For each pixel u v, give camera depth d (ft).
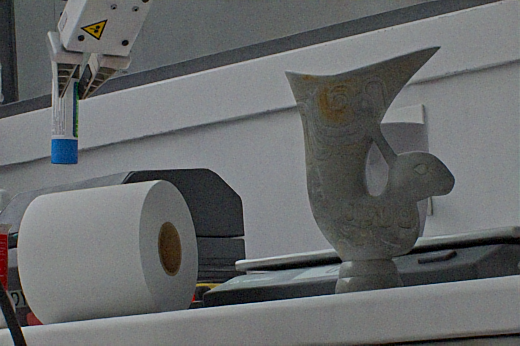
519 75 4.953
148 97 5.958
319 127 3.448
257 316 3.235
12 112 6.670
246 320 3.254
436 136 5.146
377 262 3.401
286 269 4.265
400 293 3.011
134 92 6.008
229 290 3.997
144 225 3.811
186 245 4.034
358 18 5.501
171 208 3.972
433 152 5.150
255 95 5.611
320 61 5.426
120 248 3.790
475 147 5.046
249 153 5.667
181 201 4.035
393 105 5.264
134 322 3.467
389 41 5.240
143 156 6.014
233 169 5.713
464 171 5.069
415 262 3.702
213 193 5.206
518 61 4.949
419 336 2.975
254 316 3.240
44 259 3.868
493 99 5.011
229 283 4.085
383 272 3.396
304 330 3.153
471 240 3.723
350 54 5.343
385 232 3.391
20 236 3.910
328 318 3.116
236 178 5.701
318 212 3.443
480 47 5.007
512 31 4.933
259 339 3.229
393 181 3.432
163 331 3.406
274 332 3.204
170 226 3.960
